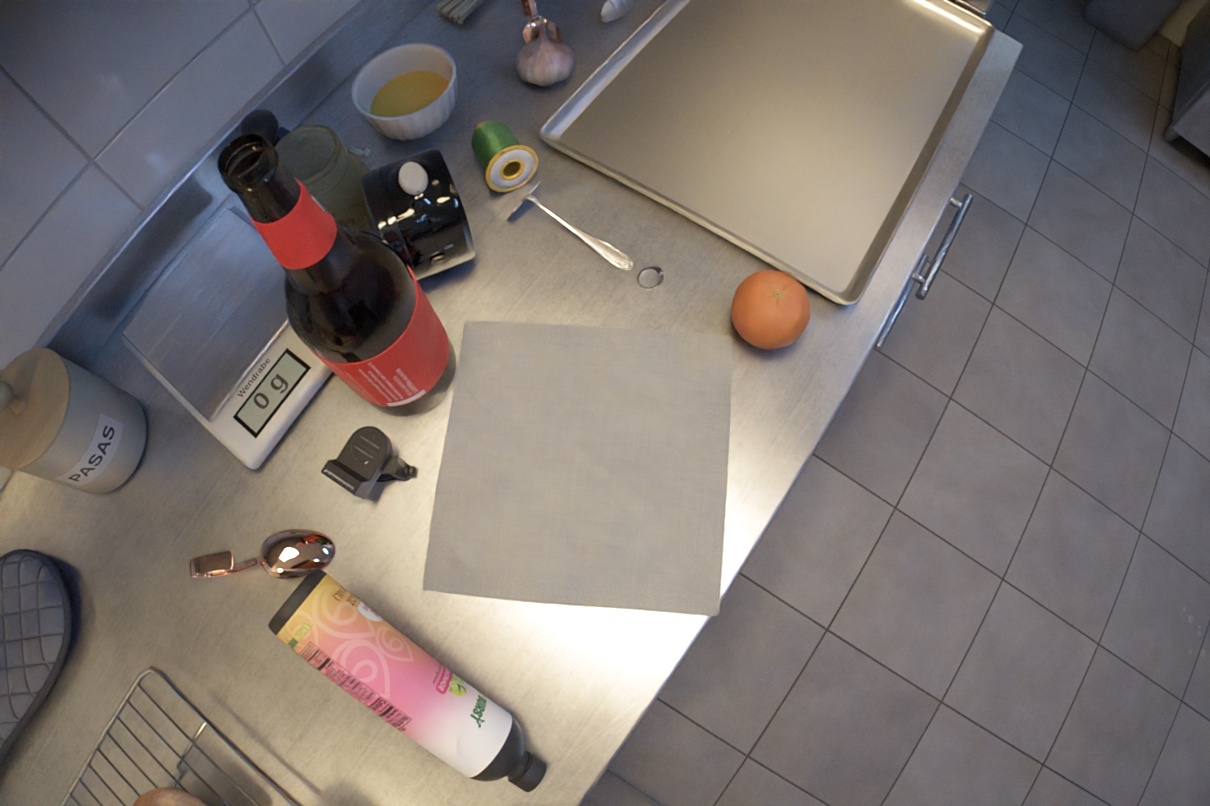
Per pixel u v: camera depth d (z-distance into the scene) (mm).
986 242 1585
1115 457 1394
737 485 504
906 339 1496
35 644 433
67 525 494
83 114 427
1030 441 1412
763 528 494
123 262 525
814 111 618
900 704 1236
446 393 530
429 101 602
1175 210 1635
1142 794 1136
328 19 596
